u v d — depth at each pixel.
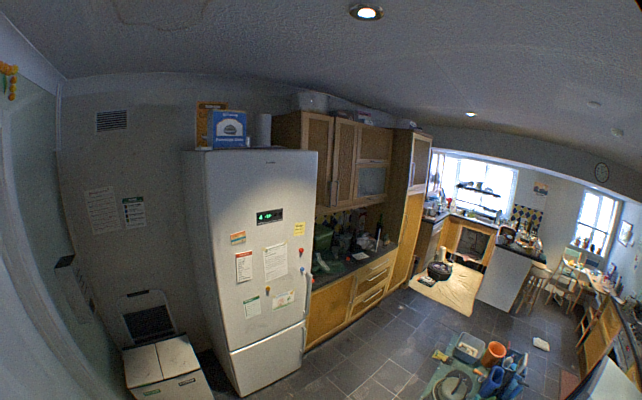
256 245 1.074
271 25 0.658
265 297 1.201
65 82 0.715
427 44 0.628
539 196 2.323
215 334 1.412
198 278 1.444
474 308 2.254
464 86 0.948
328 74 1.253
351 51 0.860
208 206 0.887
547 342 1.240
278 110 1.690
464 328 1.961
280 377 1.553
